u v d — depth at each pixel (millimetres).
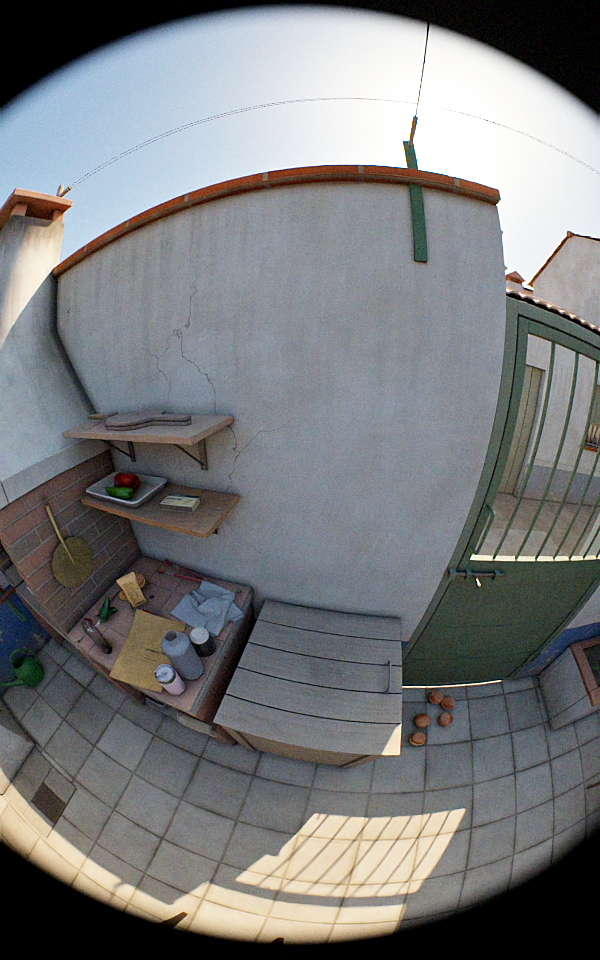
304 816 523
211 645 722
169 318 660
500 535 2559
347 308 560
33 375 632
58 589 663
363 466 719
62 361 766
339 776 739
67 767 437
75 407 783
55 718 692
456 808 395
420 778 643
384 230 447
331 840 376
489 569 755
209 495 840
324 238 490
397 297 519
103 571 900
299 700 638
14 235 327
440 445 642
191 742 876
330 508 797
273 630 897
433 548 772
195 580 1021
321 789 673
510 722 769
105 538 922
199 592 971
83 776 438
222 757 823
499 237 361
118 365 762
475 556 769
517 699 894
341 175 372
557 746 433
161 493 841
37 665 916
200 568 1072
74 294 673
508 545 2375
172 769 693
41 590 585
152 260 584
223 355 678
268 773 761
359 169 349
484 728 807
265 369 671
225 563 1014
